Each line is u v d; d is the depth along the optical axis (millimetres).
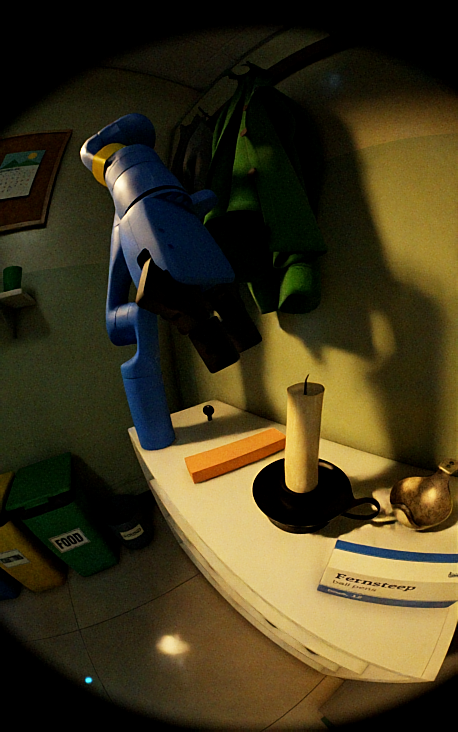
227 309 205
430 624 51
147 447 411
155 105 399
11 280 296
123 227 122
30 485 354
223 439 458
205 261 155
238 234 309
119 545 617
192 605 416
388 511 214
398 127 121
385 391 313
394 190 196
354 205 254
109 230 592
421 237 201
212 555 327
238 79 145
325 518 197
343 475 258
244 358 562
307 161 253
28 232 339
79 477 640
